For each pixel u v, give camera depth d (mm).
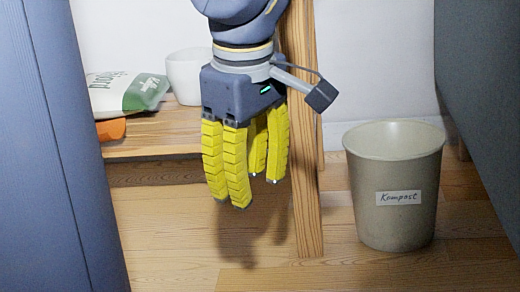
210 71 672
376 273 1043
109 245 570
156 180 1451
